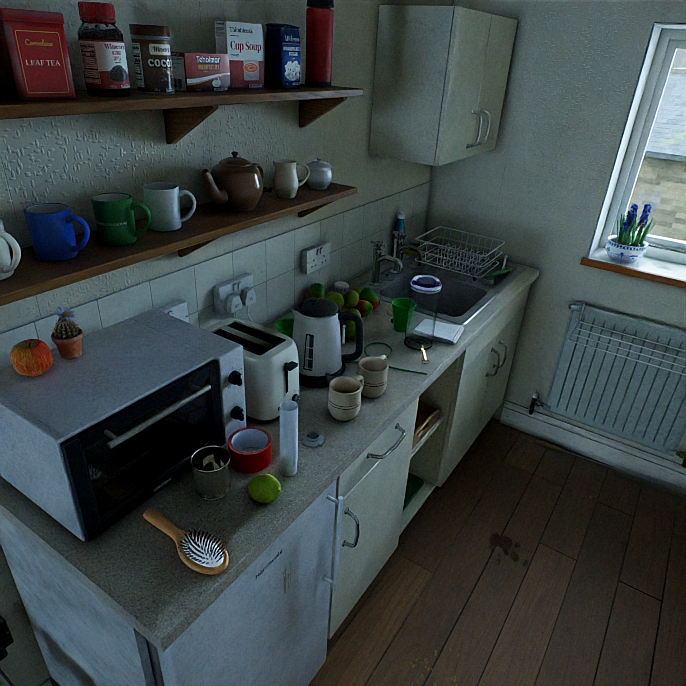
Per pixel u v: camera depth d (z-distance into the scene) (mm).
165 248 1155
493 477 2554
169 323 1287
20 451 1015
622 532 2294
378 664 1750
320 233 1974
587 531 2289
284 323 1686
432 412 2099
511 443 2786
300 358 1524
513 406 2856
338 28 1712
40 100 891
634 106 2128
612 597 2012
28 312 1151
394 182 2340
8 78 868
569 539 2246
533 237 2473
